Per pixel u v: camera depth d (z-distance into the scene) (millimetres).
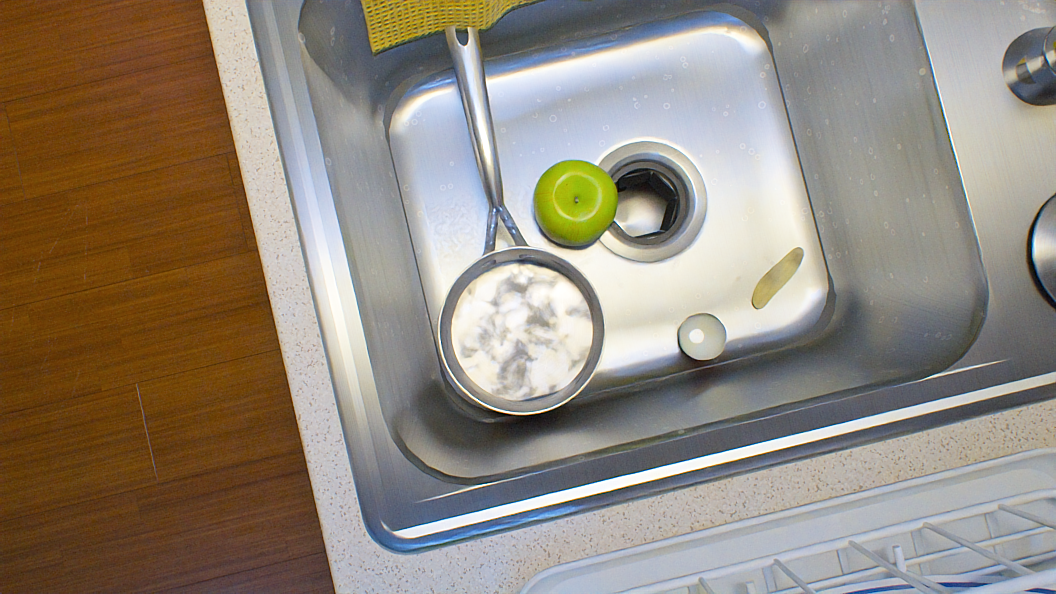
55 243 1413
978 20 501
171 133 1422
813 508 463
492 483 487
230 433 1398
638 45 703
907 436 491
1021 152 497
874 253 616
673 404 585
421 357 639
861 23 560
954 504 479
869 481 490
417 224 692
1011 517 479
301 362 492
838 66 604
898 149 552
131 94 1425
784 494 489
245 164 498
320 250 492
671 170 709
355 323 491
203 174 1419
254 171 498
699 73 703
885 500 479
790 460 487
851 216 637
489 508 486
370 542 487
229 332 1406
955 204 505
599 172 634
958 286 519
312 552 1388
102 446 1396
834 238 672
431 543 483
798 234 695
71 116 1423
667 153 699
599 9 663
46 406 1399
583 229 632
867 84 571
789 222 697
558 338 688
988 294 494
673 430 501
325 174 495
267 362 1404
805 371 590
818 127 657
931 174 521
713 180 700
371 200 594
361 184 573
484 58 693
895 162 559
